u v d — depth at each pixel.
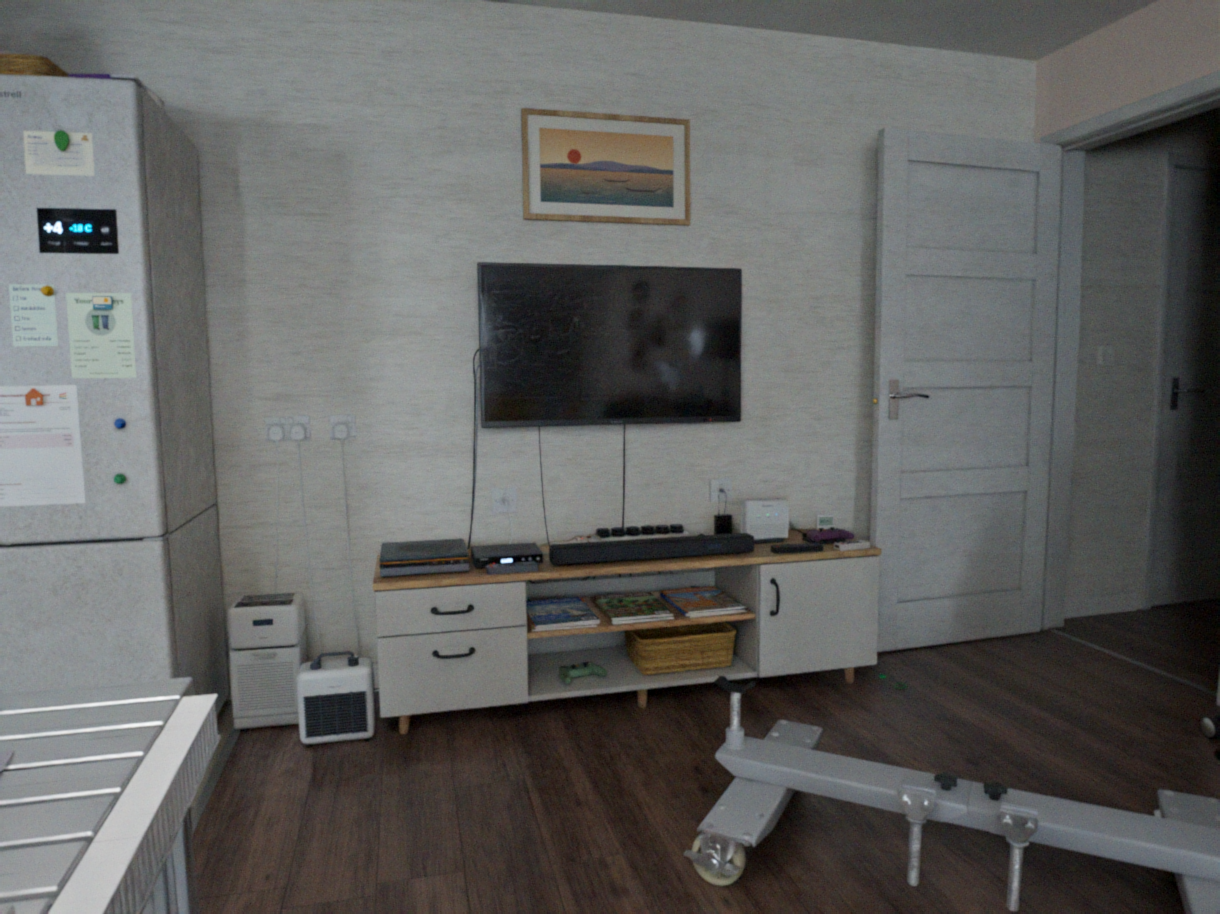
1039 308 3.226
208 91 2.564
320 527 2.785
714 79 2.965
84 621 2.028
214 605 2.568
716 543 2.688
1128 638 3.300
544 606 2.762
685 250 3.003
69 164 1.919
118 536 2.030
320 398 2.743
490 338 2.758
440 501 2.876
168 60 2.527
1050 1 2.751
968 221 3.110
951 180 3.071
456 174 2.778
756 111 3.017
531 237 2.862
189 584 2.288
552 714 2.639
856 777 1.796
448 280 2.807
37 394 1.942
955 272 3.099
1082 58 3.059
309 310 2.706
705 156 2.986
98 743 0.633
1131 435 3.595
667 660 2.715
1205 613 3.619
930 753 2.327
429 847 1.886
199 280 2.521
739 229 3.047
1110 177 3.433
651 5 2.791
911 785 1.691
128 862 0.479
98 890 0.451
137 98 1.951
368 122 2.692
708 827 1.689
